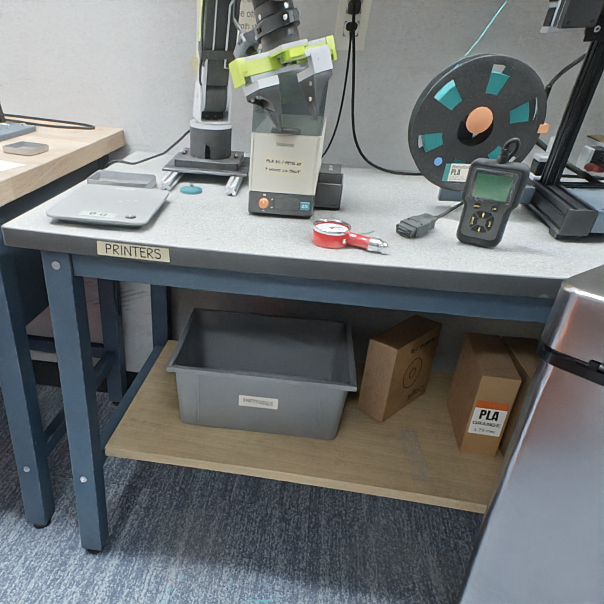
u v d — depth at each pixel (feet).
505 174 2.808
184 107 4.769
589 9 3.025
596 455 1.995
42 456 4.382
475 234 3.032
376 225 3.370
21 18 4.685
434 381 5.134
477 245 3.089
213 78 3.874
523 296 2.768
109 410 6.103
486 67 3.092
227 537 4.648
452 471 4.086
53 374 6.382
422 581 4.390
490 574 2.494
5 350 3.818
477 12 4.181
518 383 3.924
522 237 3.217
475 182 2.901
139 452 4.121
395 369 4.320
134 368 6.167
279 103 2.852
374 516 4.925
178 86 4.702
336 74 4.476
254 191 3.389
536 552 2.286
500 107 3.165
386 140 4.637
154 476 5.234
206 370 4.070
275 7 2.742
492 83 3.132
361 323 5.451
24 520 4.748
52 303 3.381
